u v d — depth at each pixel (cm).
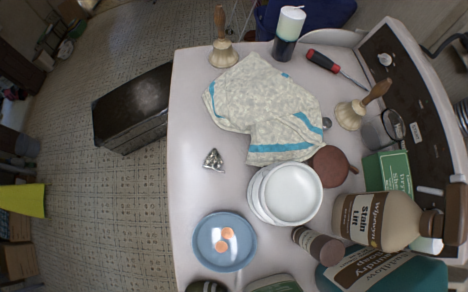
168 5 192.3
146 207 119.4
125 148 121.8
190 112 38.4
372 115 37.9
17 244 81.0
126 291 98.3
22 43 111.1
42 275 91.5
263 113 31.9
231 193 33.4
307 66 42.0
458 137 18.7
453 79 24.0
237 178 34.2
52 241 105.9
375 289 13.5
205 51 43.7
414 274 11.3
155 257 108.5
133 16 190.0
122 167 128.2
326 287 22.4
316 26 75.6
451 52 21.7
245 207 32.6
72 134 138.2
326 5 58.1
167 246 111.3
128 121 101.2
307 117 33.5
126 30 179.9
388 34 30.8
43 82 166.5
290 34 32.9
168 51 161.9
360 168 34.1
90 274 100.1
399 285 11.3
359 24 60.9
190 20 177.2
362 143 35.8
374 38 35.7
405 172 27.3
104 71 159.4
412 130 29.1
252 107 32.7
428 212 11.3
